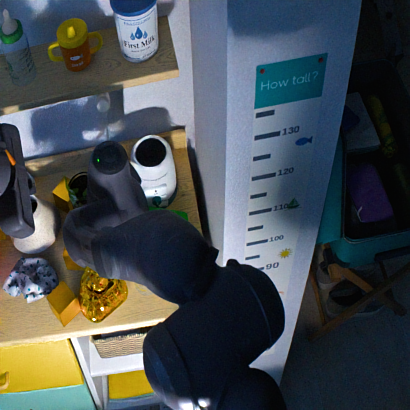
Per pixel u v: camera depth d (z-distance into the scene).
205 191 1.470
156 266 0.778
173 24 1.306
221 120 1.019
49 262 1.468
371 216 1.564
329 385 1.920
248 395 0.675
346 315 1.877
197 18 1.153
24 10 1.280
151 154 1.481
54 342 1.380
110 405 1.766
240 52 0.855
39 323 1.380
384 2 2.394
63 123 1.528
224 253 1.236
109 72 1.228
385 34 2.510
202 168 1.474
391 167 1.684
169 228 0.796
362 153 1.792
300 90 0.905
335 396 1.892
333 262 1.645
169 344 0.717
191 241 0.766
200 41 1.161
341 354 1.966
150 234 0.819
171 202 1.456
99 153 1.091
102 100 1.420
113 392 1.745
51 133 1.553
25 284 1.402
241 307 0.717
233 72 0.883
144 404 1.739
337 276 1.621
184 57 1.373
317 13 0.800
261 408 0.661
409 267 1.676
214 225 1.353
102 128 1.541
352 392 1.880
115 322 1.330
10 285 1.445
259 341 0.715
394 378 1.854
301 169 1.042
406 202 1.606
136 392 1.724
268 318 0.713
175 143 1.539
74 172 1.607
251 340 0.710
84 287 1.294
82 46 1.208
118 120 1.521
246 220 1.153
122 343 1.501
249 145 0.999
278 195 1.096
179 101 1.474
